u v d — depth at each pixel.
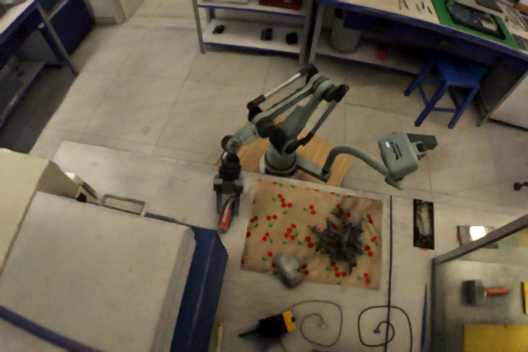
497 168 1.828
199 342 0.503
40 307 0.353
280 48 2.127
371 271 0.718
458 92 2.175
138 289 0.379
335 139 1.886
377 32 1.545
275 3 1.838
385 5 1.405
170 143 1.835
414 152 0.587
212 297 0.579
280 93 2.061
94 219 0.425
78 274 0.382
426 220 0.786
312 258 0.732
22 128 1.873
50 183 0.518
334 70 2.202
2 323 0.119
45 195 0.440
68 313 0.354
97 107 1.972
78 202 0.438
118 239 0.412
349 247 0.738
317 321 0.658
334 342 0.634
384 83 2.162
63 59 2.131
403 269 0.721
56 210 0.428
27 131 1.860
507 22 1.480
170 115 1.943
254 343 0.630
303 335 0.639
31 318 0.343
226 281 0.700
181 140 1.848
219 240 0.565
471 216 0.796
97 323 0.352
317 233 0.750
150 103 1.993
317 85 0.762
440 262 0.693
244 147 1.116
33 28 1.554
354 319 0.661
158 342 0.362
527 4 1.559
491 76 1.935
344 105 2.030
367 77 2.183
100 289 0.375
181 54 2.248
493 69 1.910
